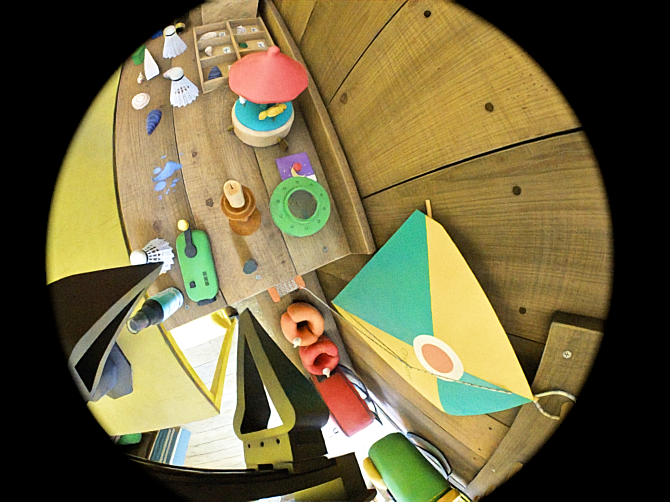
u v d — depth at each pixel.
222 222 0.303
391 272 0.271
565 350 0.073
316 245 0.370
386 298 0.295
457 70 0.097
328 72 0.238
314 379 0.753
